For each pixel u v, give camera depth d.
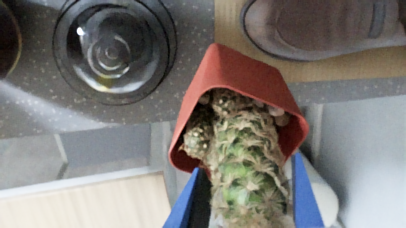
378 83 0.426
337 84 0.421
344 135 1.180
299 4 0.337
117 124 0.413
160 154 0.670
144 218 0.637
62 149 1.247
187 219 0.129
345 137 1.174
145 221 0.640
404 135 0.870
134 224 0.640
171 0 0.362
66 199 0.603
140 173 0.619
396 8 0.315
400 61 0.414
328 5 0.335
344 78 0.415
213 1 0.367
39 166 1.430
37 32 0.362
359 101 1.061
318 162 1.412
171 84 0.399
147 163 1.476
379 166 0.994
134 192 0.612
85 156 1.155
